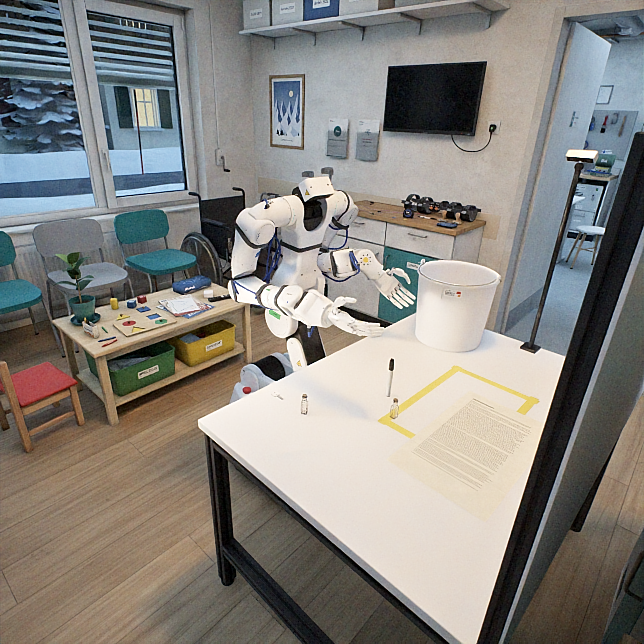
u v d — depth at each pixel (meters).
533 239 3.287
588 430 0.585
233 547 1.460
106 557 1.642
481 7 2.577
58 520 1.783
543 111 2.664
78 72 3.230
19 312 3.220
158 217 3.627
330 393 1.416
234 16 3.858
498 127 2.843
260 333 3.367
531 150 2.754
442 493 1.049
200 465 2.086
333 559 1.664
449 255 2.853
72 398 2.234
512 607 0.650
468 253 3.036
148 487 1.954
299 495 1.031
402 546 0.916
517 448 1.203
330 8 3.106
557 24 2.477
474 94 2.816
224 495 1.393
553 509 0.585
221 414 1.299
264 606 1.496
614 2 2.289
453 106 2.927
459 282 1.846
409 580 0.849
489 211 3.051
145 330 2.318
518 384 1.500
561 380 0.504
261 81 4.110
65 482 1.965
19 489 1.920
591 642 1.425
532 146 2.743
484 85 2.834
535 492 0.576
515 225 2.952
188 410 2.468
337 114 3.653
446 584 0.844
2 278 3.078
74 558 1.634
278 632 1.423
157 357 2.452
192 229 4.201
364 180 3.668
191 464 2.090
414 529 0.955
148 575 1.583
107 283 3.013
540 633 1.445
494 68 2.766
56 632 1.401
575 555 1.712
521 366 1.613
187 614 1.464
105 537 1.718
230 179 4.348
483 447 1.203
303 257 1.644
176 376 2.570
